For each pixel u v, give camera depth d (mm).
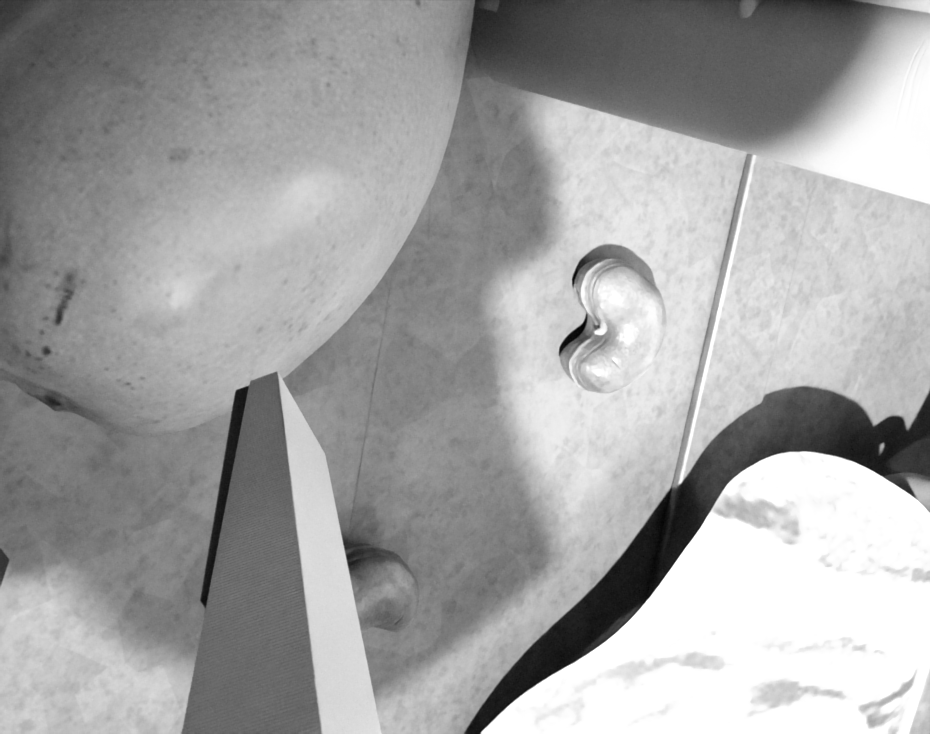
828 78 208
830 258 381
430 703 346
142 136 199
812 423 398
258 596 122
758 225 356
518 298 323
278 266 212
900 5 206
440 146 239
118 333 204
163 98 201
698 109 230
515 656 358
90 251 199
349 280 226
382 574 301
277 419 145
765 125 219
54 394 221
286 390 153
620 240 335
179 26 205
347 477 307
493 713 360
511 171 311
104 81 200
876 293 396
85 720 292
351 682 123
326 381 296
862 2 211
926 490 380
